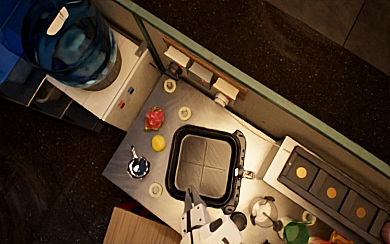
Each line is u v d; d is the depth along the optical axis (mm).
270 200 1013
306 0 2169
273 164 972
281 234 1028
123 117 1274
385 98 2006
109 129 2123
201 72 924
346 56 2076
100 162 2088
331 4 2149
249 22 2175
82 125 1914
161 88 1255
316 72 2074
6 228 2063
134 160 1173
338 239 1063
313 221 1102
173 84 1243
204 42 2177
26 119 2187
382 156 1945
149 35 1028
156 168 1200
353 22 2113
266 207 1140
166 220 1163
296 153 938
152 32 974
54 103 1527
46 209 2063
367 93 2022
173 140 1109
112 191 2048
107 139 2112
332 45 2097
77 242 2009
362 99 2018
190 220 618
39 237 2034
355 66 2060
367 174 872
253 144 1185
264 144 1182
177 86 1251
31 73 1259
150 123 1161
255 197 1151
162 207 1173
